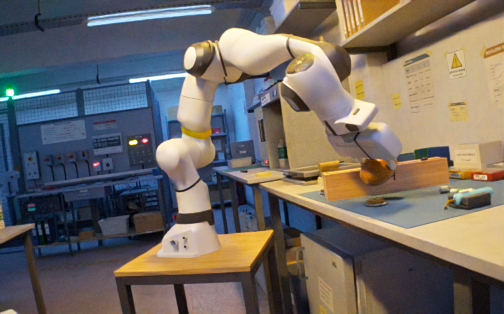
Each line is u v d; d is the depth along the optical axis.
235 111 7.365
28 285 3.503
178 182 1.264
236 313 2.480
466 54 1.323
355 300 1.297
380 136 0.800
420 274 1.348
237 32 1.079
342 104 0.813
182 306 1.558
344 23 1.781
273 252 1.478
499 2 1.207
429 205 0.774
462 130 1.411
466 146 1.217
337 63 0.875
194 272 1.111
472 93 1.327
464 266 0.467
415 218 0.684
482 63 1.252
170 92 7.605
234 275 1.091
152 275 1.138
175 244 1.268
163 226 4.934
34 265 2.201
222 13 5.320
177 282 1.124
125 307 1.160
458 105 1.413
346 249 1.380
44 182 4.963
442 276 1.368
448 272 1.374
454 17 1.449
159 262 1.222
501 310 1.374
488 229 0.540
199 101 1.242
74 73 7.223
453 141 1.474
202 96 1.241
